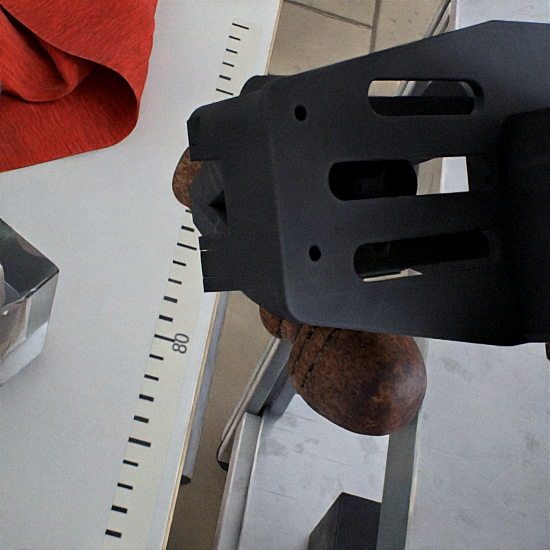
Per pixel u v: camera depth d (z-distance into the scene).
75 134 0.538
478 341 0.231
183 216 0.530
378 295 0.214
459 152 0.230
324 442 1.199
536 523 0.551
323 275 0.206
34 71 0.543
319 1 1.818
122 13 0.561
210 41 0.598
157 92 0.568
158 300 0.500
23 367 0.465
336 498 1.166
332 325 0.207
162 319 0.495
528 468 0.567
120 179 0.532
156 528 0.442
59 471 0.444
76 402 0.463
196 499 1.290
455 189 0.660
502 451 0.569
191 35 0.597
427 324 0.222
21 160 0.521
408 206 0.220
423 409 0.570
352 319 0.210
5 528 0.426
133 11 0.563
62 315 0.483
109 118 0.549
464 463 0.559
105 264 0.503
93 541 0.432
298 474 1.170
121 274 0.503
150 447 0.460
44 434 0.451
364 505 1.055
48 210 0.511
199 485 1.300
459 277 0.228
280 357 1.120
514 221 0.238
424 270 0.305
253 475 1.156
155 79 0.573
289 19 1.775
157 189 0.534
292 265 0.202
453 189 0.660
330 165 0.209
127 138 0.546
